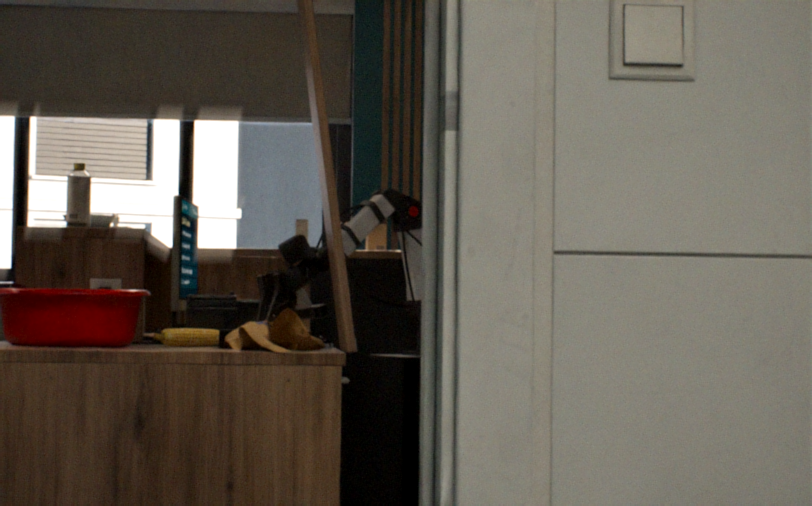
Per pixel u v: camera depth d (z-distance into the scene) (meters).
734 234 1.655
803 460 1.650
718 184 1.656
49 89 9.354
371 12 9.478
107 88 9.382
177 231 5.363
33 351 4.100
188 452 4.121
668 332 1.644
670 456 1.639
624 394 1.638
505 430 1.616
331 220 4.178
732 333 1.650
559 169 1.643
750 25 1.666
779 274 1.657
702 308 1.648
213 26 9.449
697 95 1.658
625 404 1.637
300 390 4.152
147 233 5.038
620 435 1.636
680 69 1.653
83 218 4.976
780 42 1.668
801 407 1.652
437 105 1.688
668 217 1.650
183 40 9.431
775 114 1.664
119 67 9.393
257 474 4.133
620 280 1.643
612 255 1.645
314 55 4.193
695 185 1.654
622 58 1.649
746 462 1.645
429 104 1.687
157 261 6.485
